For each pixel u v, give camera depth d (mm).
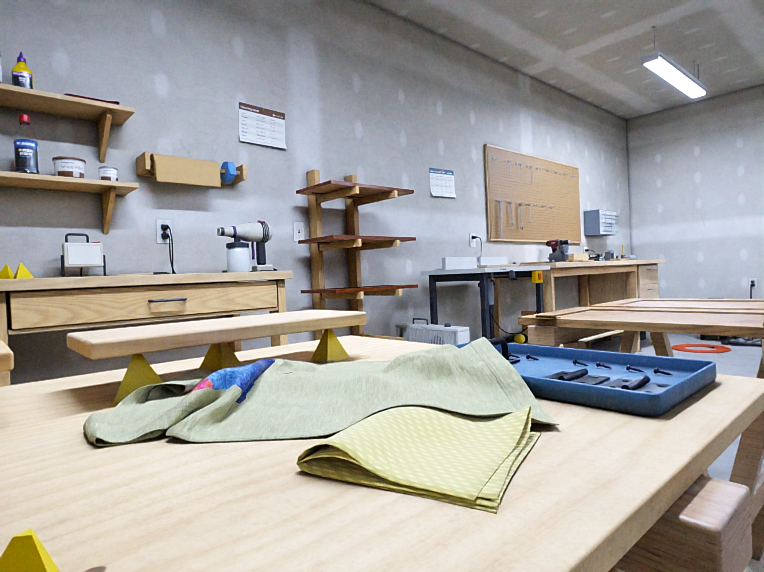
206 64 2455
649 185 5869
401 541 218
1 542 232
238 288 1937
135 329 590
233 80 2551
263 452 338
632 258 4964
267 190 2672
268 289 2026
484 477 270
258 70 2650
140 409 456
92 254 1971
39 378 1962
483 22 3522
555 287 4775
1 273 1522
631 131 5999
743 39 3979
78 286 1551
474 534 221
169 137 2325
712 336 5425
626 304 1497
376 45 3241
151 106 2273
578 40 3868
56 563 212
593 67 4406
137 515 254
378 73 3247
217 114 2488
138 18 2243
